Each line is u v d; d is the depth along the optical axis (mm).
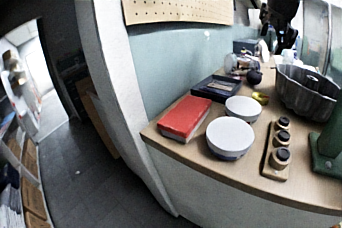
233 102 294
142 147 317
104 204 857
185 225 723
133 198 926
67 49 1646
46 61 1443
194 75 447
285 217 151
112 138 852
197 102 309
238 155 191
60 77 1548
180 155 234
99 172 1142
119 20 176
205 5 350
